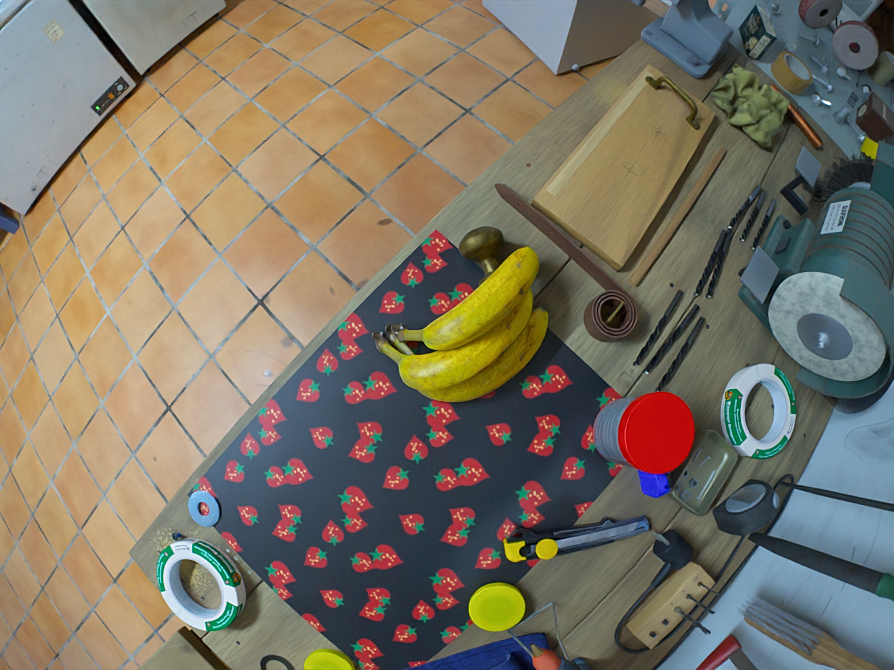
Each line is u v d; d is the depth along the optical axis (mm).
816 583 296
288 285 1403
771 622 271
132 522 1221
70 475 1248
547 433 447
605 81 548
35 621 1080
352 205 1461
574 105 536
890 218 299
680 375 460
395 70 1595
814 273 311
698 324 464
